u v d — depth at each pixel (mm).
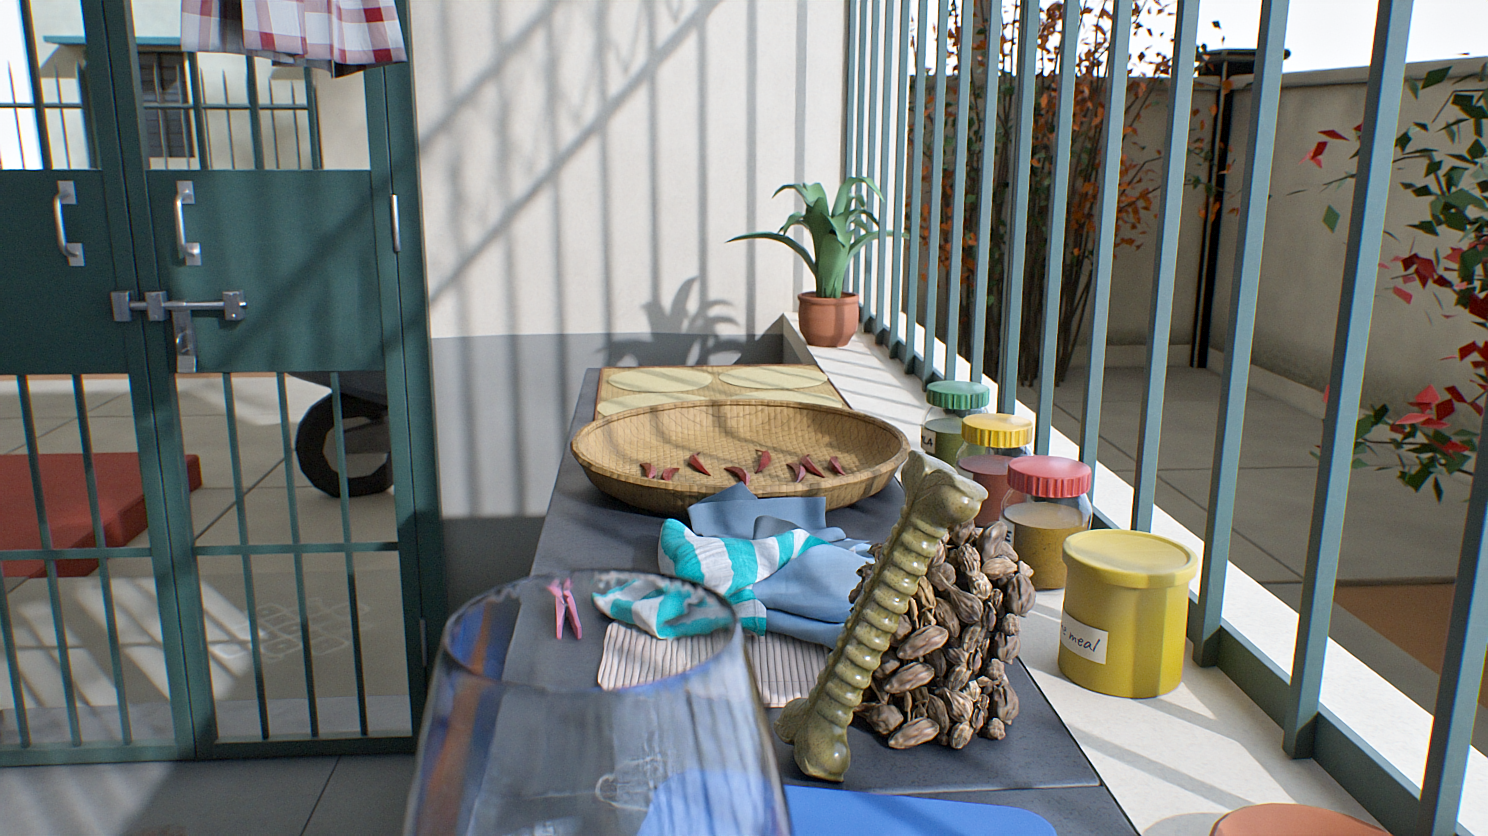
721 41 2107
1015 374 1193
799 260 2215
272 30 1093
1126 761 663
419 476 2225
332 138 6108
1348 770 627
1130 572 714
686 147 2147
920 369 1634
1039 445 1097
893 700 707
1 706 2541
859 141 2048
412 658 2314
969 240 6425
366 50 1358
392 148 2075
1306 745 659
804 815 603
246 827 2120
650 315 2218
